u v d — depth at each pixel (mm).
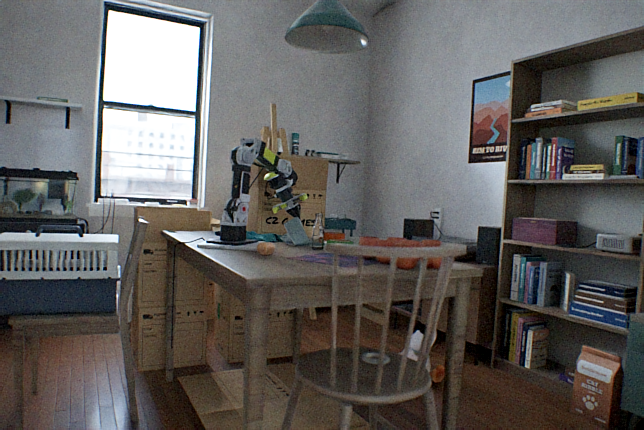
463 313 1486
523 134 2657
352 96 4352
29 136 3149
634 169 2096
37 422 1753
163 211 2351
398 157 4002
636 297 2130
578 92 2501
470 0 3278
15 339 1631
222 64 3759
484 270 2625
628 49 2212
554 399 2245
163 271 2378
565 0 2604
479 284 2621
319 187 2293
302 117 4125
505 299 2614
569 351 2508
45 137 3197
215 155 3781
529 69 2652
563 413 2088
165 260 2379
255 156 1755
